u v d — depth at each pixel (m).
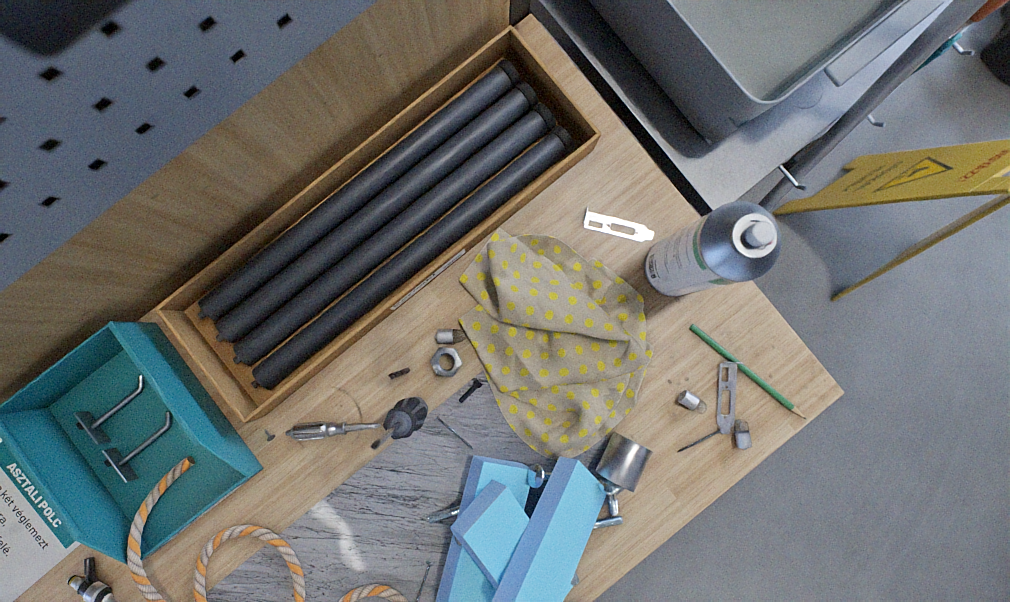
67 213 0.381
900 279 1.524
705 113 0.658
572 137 0.627
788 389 0.616
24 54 0.269
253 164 0.521
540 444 0.601
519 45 0.595
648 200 0.627
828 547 1.488
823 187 1.538
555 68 0.635
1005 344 1.515
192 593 0.606
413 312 0.621
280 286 0.591
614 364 0.592
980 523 1.491
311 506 0.611
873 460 1.500
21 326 0.488
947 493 1.495
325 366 0.614
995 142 1.132
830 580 1.484
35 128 0.308
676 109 0.714
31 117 0.301
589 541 0.608
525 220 0.626
